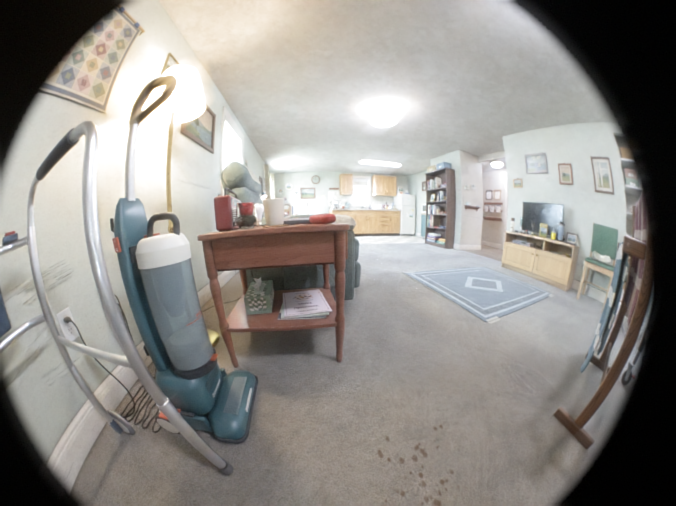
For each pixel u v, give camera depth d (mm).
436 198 4078
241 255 649
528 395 381
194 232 1349
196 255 1383
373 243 4526
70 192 269
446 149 3120
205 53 749
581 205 793
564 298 949
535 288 1295
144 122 578
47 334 170
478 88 1015
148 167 726
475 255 3019
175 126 875
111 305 172
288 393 650
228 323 733
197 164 1297
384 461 363
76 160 252
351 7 456
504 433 300
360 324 1127
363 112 2178
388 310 1274
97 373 362
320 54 1035
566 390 264
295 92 1678
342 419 531
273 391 657
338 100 1888
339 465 369
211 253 630
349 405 587
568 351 434
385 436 447
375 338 978
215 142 1580
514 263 1905
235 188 1155
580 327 517
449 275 1920
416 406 537
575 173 743
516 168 1773
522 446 214
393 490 268
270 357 860
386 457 375
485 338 814
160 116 627
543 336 647
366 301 1438
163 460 283
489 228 4205
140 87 420
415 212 6150
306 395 641
